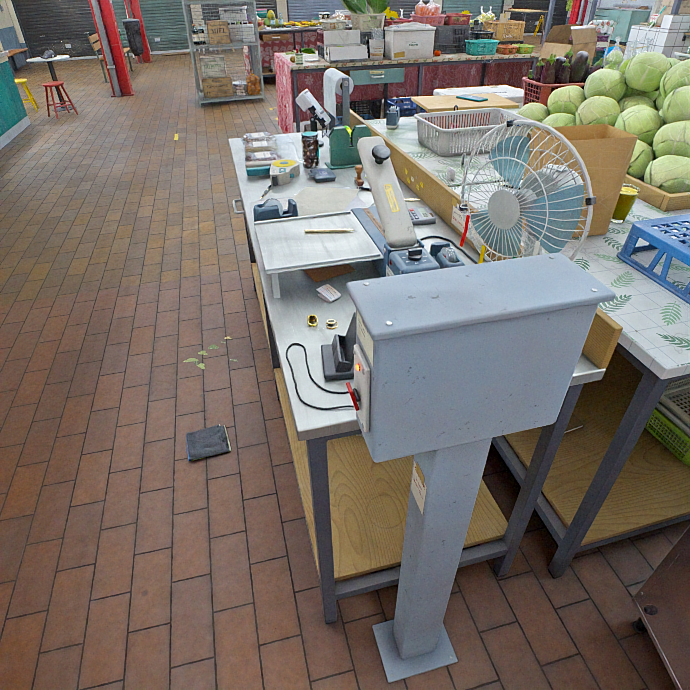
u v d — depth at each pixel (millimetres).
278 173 1778
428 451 728
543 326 623
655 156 1648
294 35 8999
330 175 1824
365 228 1301
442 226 1477
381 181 1187
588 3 14514
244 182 1839
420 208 1546
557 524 1418
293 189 1764
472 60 4723
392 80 4640
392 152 1852
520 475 1562
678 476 1517
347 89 2060
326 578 1202
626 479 1514
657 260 1142
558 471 1547
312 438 846
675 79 1682
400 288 627
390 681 1248
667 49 7666
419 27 4431
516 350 638
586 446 1626
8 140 5887
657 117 1692
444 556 969
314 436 843
